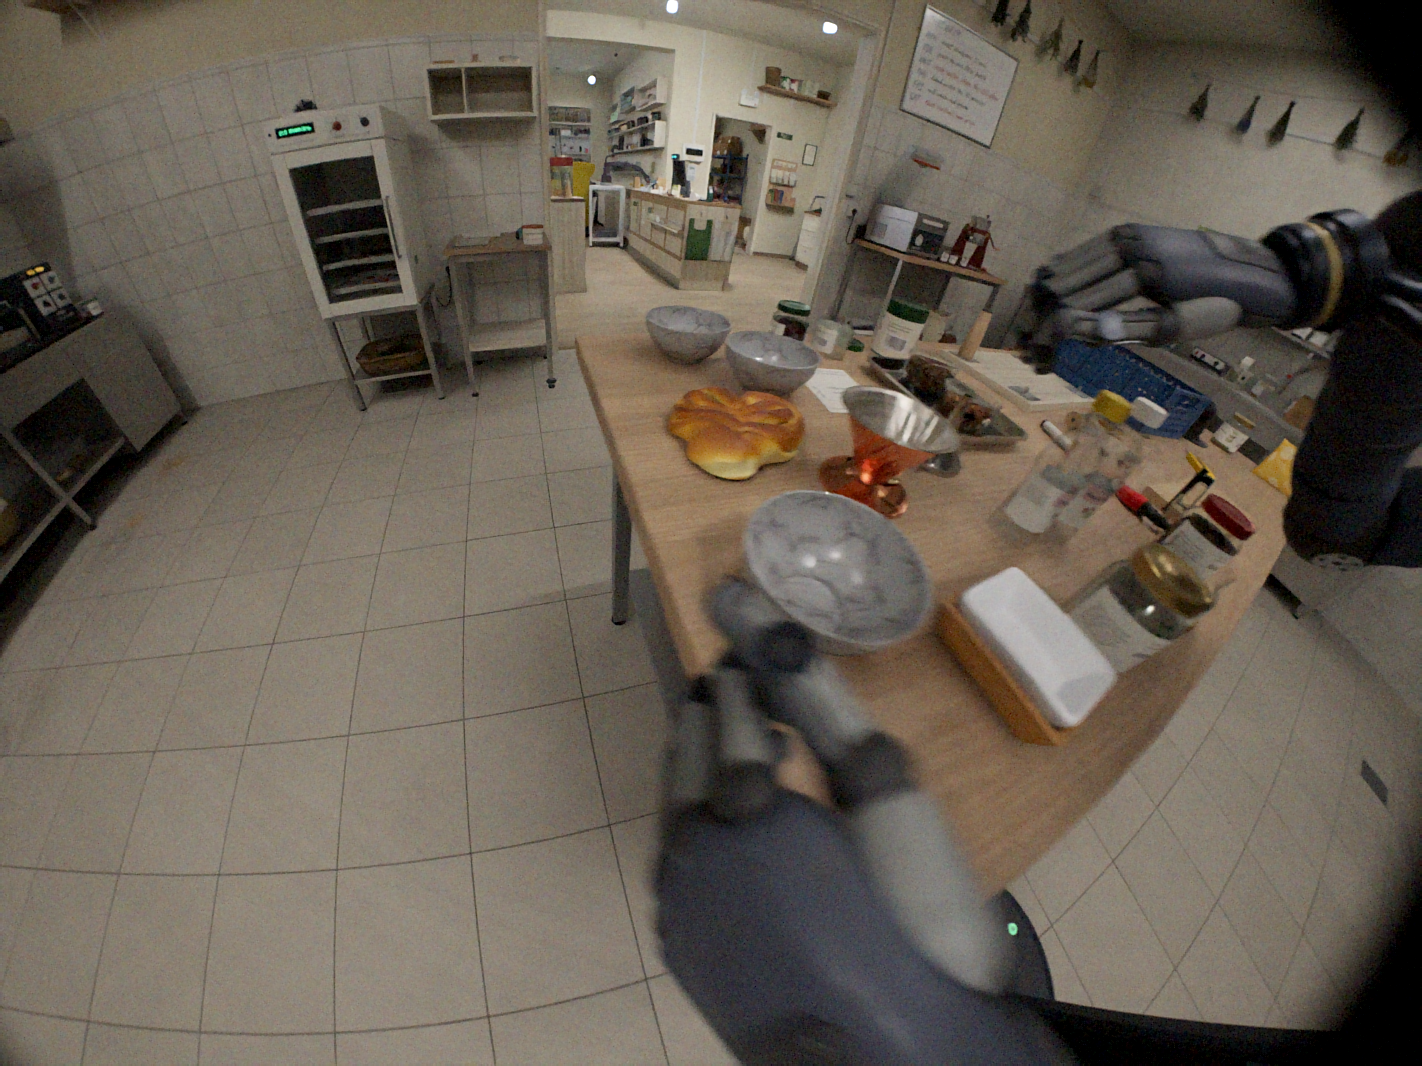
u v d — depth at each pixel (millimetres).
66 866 498
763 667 96
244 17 945
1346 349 99
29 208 975
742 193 7742
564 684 1082
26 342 921
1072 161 2244
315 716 928
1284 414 1408
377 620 1165
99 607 1023
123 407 1453
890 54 1663
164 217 1347
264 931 561
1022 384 688
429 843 763
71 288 1311
